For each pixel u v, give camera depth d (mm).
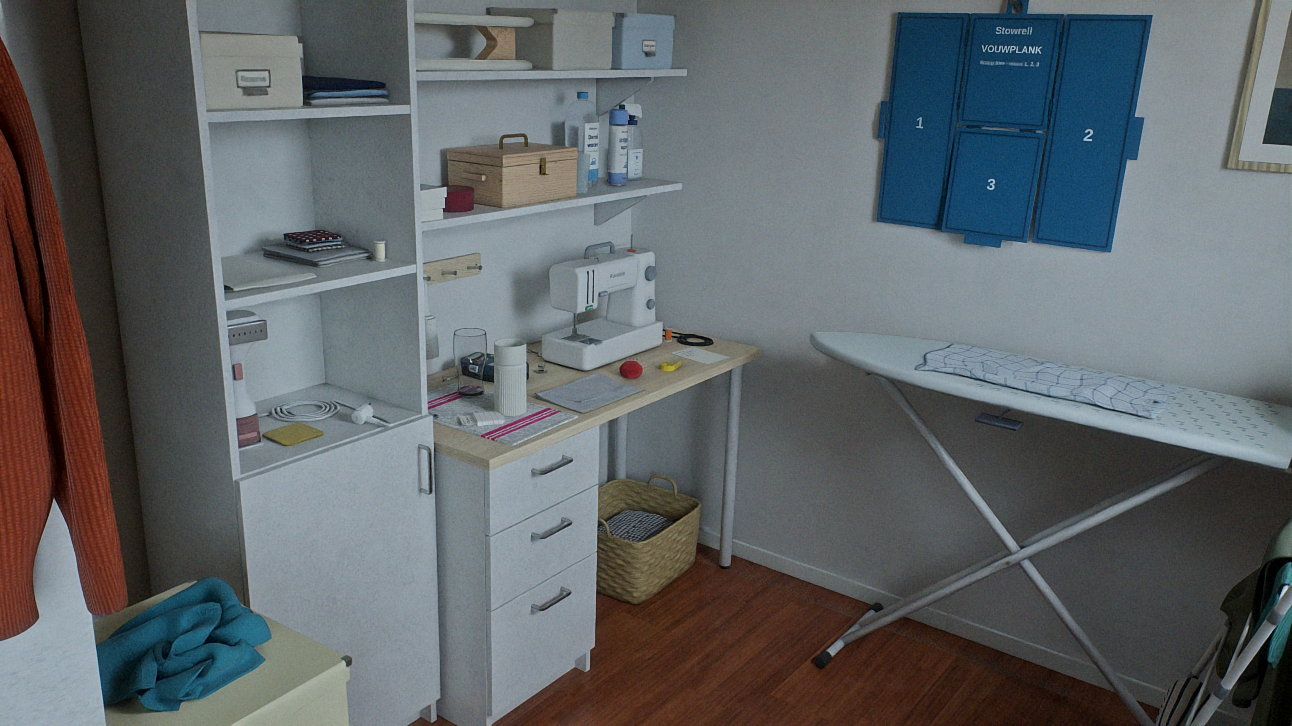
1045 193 2727
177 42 1845
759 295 3322
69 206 2085
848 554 3343
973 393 2530
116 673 1601
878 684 2915
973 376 2587
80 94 2060
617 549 3231
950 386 2562
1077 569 2917
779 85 3119
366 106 2145
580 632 2828
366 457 2306
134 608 1814
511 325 3183
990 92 2751
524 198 2781
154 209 2013
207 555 2193
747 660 3003
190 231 1958
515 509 2501
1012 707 2839
